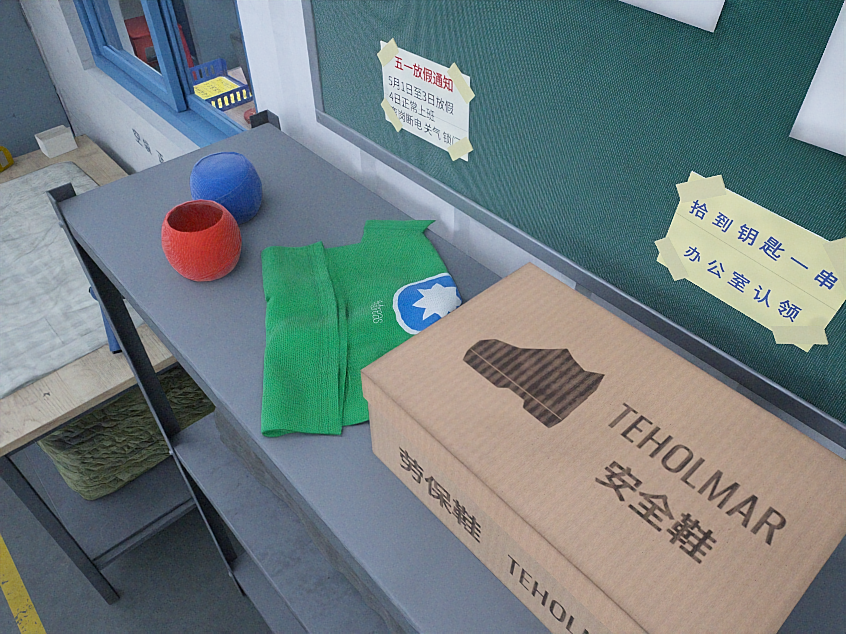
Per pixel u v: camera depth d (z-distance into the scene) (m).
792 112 0.466
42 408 1.323
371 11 0.765
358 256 0.823
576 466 0.469
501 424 0.496
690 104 0.521
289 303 0.745
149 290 0.785
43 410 1.320
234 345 0.720
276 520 1.188
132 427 1.728
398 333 0.723
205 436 1.321
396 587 0.527
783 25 0.443
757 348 0.583
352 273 0.801
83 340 1.455
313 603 1.082
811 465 0.469
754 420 0.497
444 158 0.793
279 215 0.894
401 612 0.523
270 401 0.645
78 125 2.283
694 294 0.607
